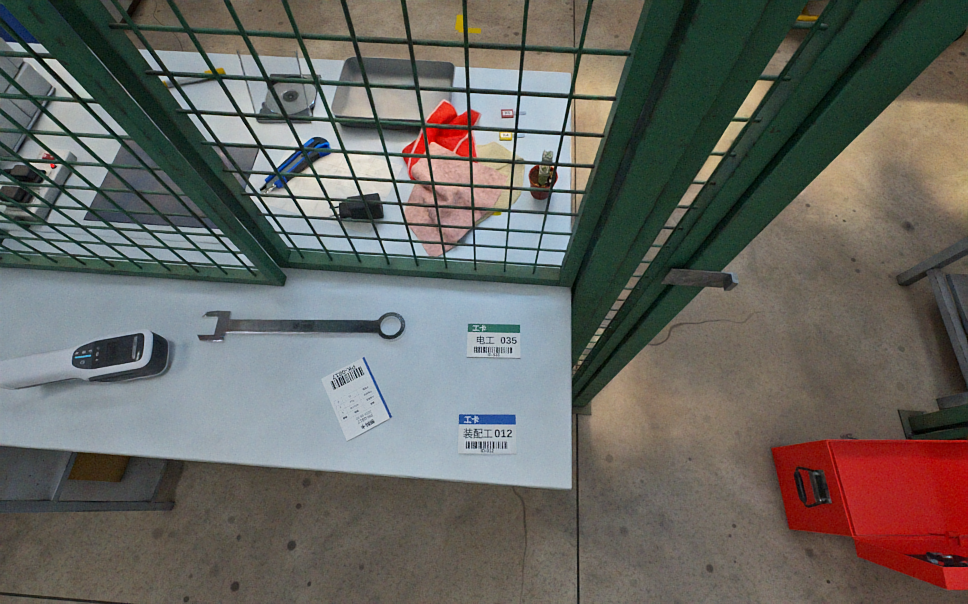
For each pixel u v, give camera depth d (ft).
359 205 2.731
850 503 4.350
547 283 2.640
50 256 2.658
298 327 2.537
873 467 4.475
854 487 4.405
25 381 2.267
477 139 3.126
